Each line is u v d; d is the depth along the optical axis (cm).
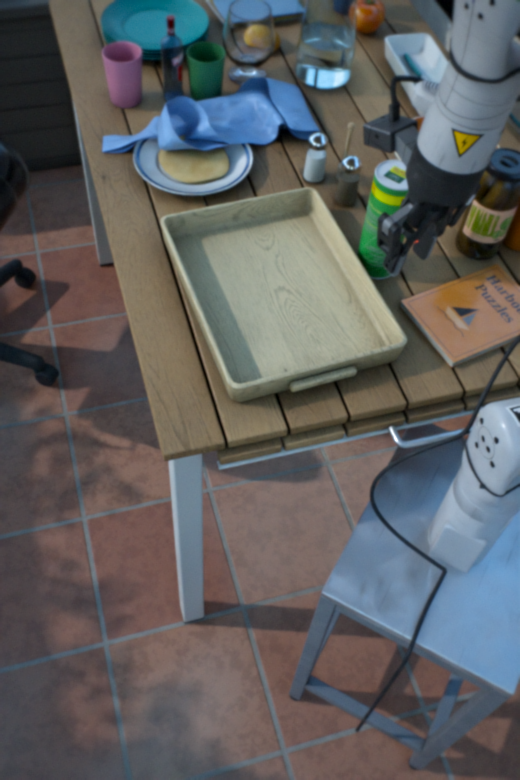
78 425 190.6
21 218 233.0
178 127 136.9
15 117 228.8
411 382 109.8
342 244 120.5
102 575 168.2
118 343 206.5
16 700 152.1
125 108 144.6
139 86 142.5
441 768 148.7
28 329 207.8
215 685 155.7
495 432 88.0
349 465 187.7
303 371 104.5
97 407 194.0
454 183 74.6
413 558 112.3
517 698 157.2
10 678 154.5
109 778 144.8
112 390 197.3
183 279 114.7
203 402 106.0
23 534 172.9
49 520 175.2
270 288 118.3
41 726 149.6
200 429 103.3
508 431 86.6
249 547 173.7
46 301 214.0
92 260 224.1
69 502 178.1
